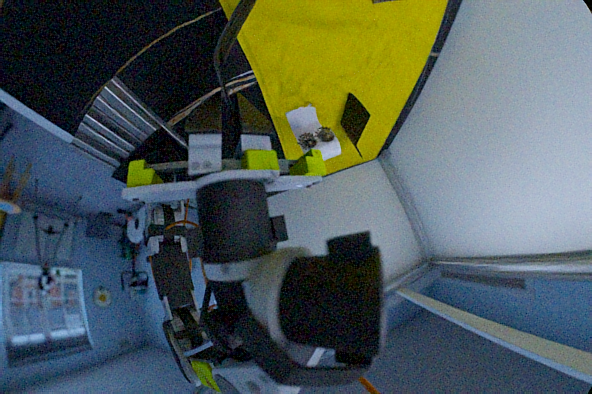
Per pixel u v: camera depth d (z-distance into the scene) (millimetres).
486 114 128
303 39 158
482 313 356
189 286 203
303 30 142
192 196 104
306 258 77
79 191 784
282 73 214
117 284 1380
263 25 125
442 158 325
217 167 92
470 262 250
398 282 472
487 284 377
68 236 758
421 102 313
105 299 1030
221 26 110
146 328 1386
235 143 120
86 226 1141
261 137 108
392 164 625
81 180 722
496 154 137
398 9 90
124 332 1029
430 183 416
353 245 59
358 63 205
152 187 73
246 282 65
